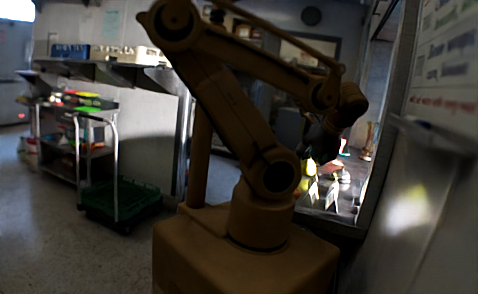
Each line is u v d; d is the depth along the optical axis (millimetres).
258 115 544
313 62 5668
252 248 609
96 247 1780
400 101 652
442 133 331
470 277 204
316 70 6038
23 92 2730
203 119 672
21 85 4255
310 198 918
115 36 2325
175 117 2256
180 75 530
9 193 2168
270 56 519
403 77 637
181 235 616
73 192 2463
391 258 466
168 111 2269
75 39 2525
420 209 392
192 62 529
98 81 2500
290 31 4071
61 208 2152
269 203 591
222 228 661
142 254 1817
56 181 2605
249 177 580
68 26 2534
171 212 2447
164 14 427
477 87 252
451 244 263
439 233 302
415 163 472
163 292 650
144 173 2498
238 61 507
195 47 480
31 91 2787
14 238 1629
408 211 448
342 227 768
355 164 1435
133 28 2241
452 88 326
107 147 2490
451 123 315
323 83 541
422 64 492
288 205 597
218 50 491
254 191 585
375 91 1757
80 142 2376
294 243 650
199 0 2033
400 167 573
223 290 476
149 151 2425
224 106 527
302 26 4001
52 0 2568
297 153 748
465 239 236
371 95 1772
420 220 380
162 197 2355
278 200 602
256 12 4203
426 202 374
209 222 679
